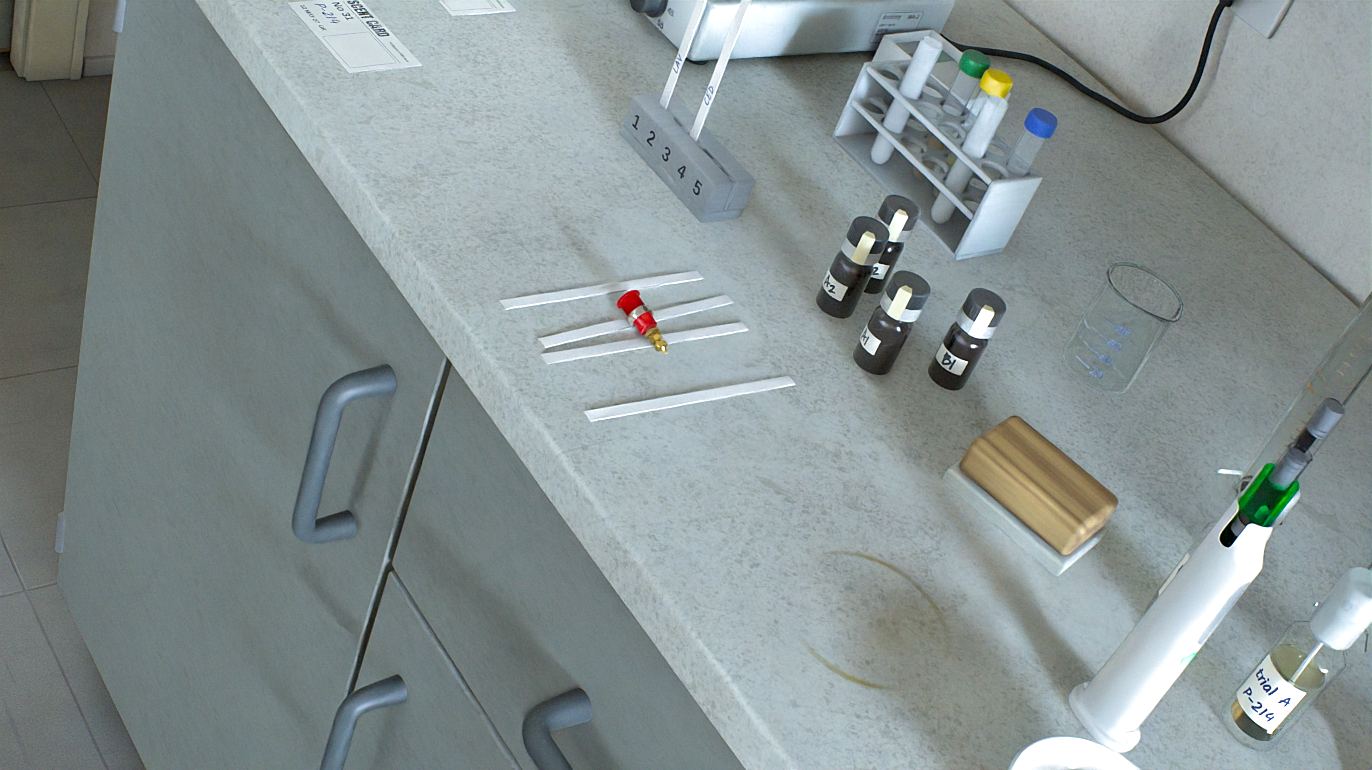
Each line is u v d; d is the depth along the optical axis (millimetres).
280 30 1032
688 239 1004
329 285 1011
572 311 911
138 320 1295
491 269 916
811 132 1160
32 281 2089
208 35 1095
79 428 1469
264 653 1205
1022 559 877
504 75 1080
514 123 1039
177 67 1146
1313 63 1265
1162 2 1365
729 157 1034
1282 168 1304
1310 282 1251
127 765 1612
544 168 1011
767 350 944
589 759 867
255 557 1185
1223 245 1247
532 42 1126
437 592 969
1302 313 1207
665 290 956
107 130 1280
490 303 893
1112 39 1412
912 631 807
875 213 1104
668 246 991
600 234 977
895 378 966
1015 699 794
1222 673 860
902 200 1001
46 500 1830
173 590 1341
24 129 2318
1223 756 811
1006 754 764
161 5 1152
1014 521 884
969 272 1086
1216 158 1351
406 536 988
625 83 1125
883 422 929
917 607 821
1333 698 875
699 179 1015
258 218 1078
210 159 1126
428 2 1121
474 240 931
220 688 1294
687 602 771
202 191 1146
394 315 951
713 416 883
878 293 1029
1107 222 1209
